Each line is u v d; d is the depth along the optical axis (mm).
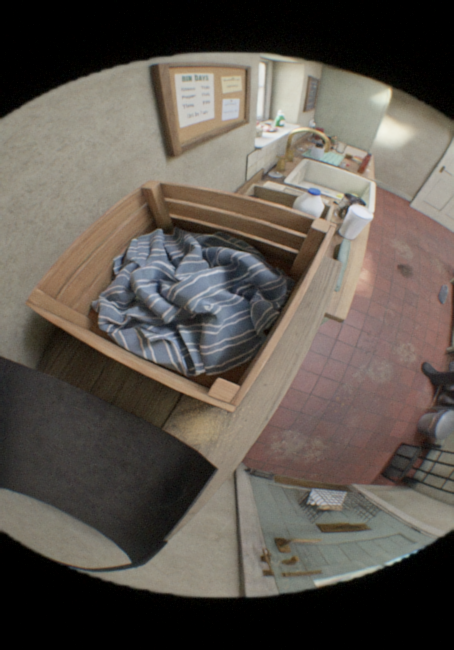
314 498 768
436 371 1441
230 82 230
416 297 1746
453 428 1082
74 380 384
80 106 110
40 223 255
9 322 291
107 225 321
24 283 292
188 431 359
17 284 278
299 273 416
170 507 209
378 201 2158
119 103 156
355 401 1497
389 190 2243
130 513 238
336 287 709
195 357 347
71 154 200
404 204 2190
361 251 837
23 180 168
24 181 171
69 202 279
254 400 375
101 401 335
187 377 376
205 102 280
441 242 1996
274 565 240
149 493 249
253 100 394
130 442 310
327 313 758
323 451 1386
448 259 1912
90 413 327
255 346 367
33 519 172
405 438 1366
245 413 369
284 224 331
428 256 1906
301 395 1526
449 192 1494
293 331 410
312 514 709
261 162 865
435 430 1120
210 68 130
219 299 358
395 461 1251
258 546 362
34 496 232
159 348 359
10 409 263
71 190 263
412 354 1589
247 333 368
